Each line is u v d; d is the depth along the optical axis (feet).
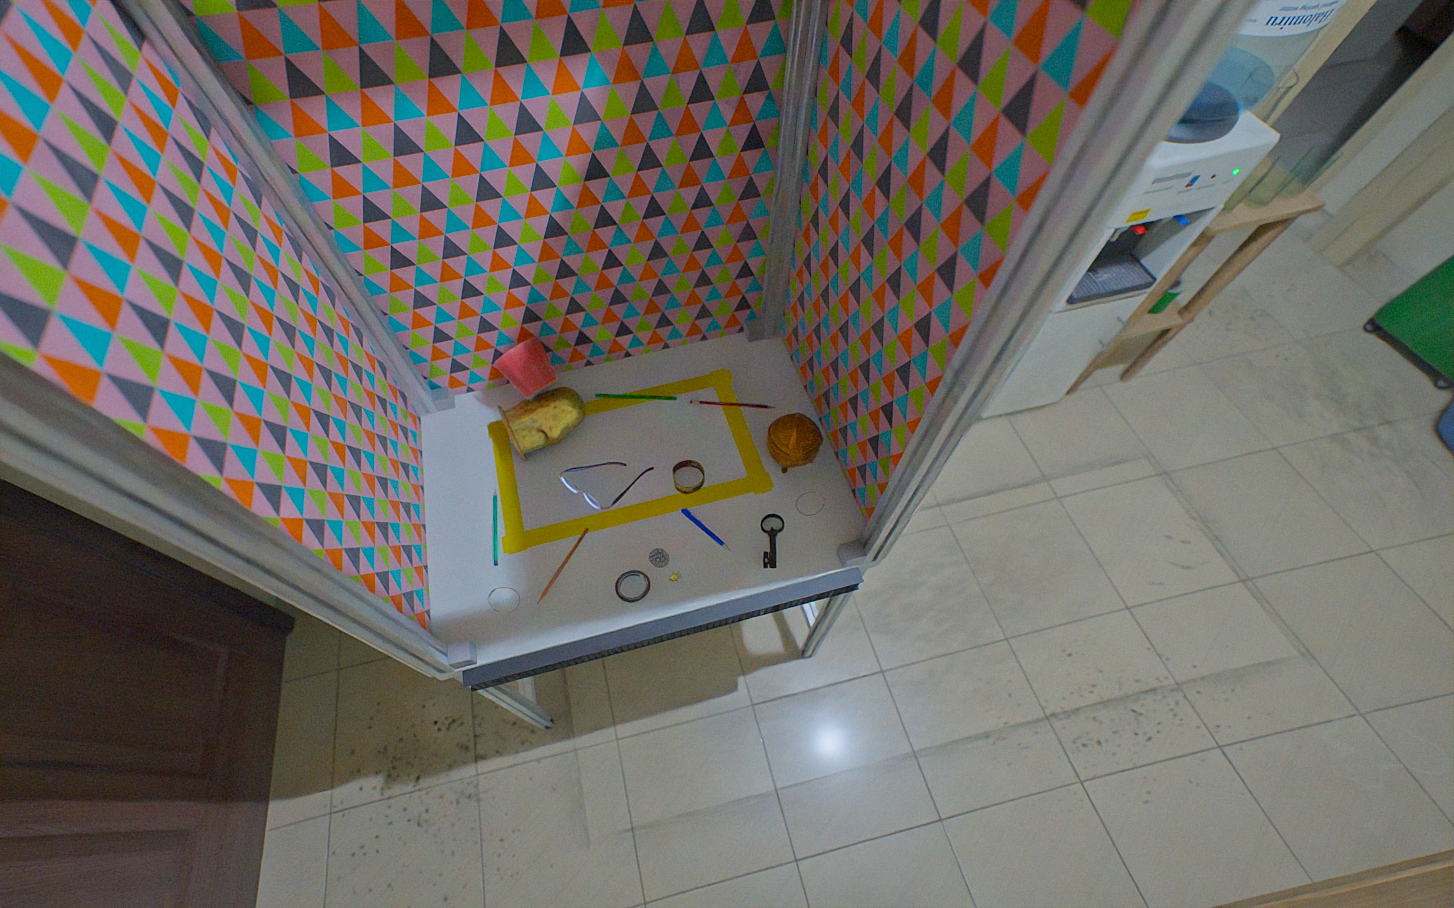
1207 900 4.824
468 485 4.040
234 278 2.408
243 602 5.519
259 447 2.289
